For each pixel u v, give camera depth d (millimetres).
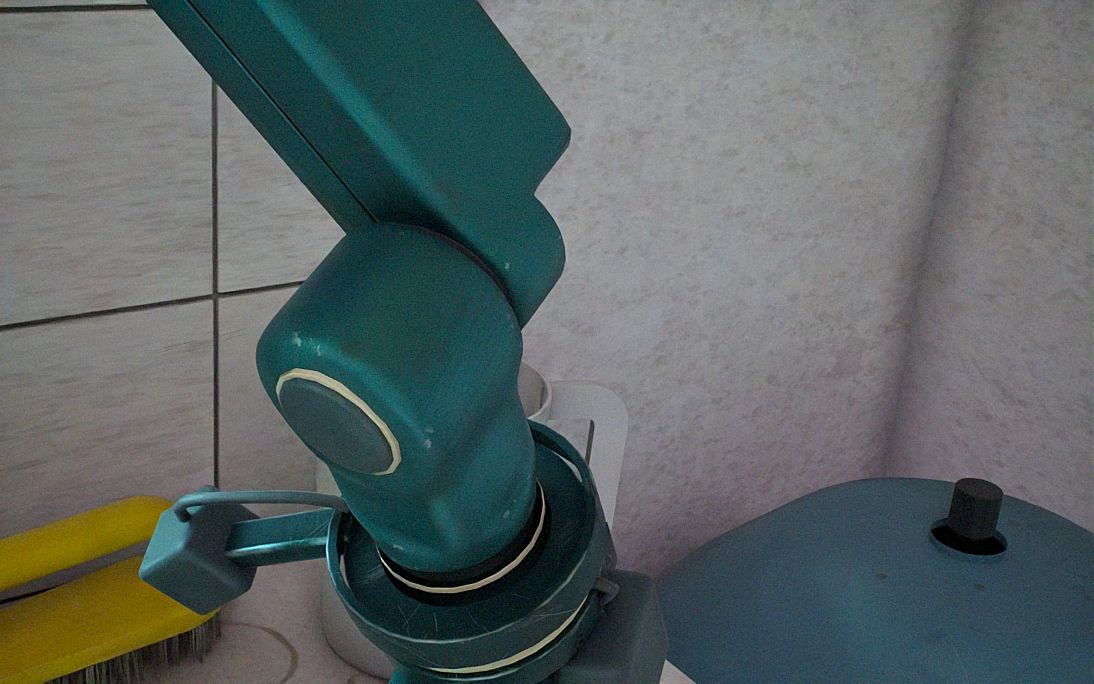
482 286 289
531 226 305
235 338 740
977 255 1049
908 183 1045
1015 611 753
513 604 330
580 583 331
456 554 316
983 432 1070
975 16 1018
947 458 1102
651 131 874
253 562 368
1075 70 960
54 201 657
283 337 281
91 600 659
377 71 285
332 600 680
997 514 797
